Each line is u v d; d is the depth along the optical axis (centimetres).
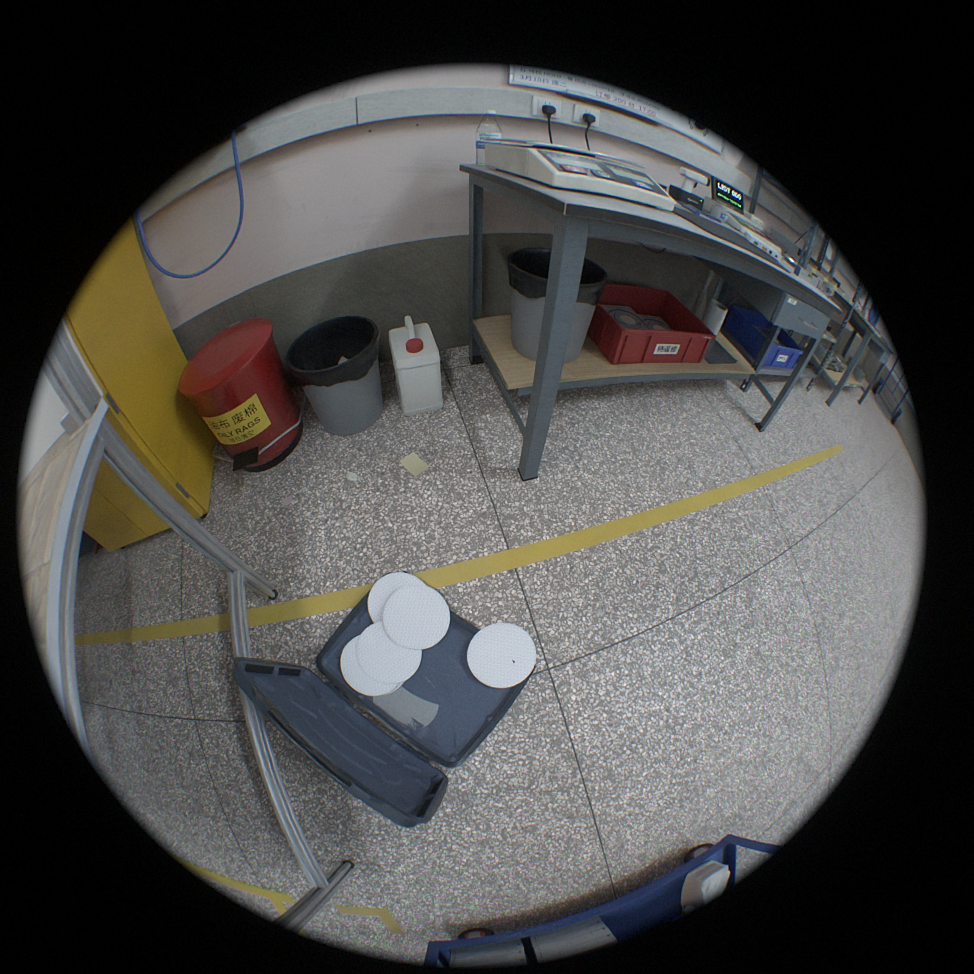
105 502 67.3
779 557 93.2
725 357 114.0
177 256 55.7
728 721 70.6
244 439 91.4
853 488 109.1
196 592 87.8
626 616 87.3
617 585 91.2
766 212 67.4
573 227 41.3
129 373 53.3
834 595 84.2
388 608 84.1
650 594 89.8
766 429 120.8
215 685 75.4
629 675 80.2
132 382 55.4
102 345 38.5
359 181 63.2
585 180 37.4
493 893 50.4
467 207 81.0
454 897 49.5
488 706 77.4
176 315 74.3
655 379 108.0
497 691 78.6
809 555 92.9
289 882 45.5
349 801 64.4
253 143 33.0
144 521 83.2
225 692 74.9
